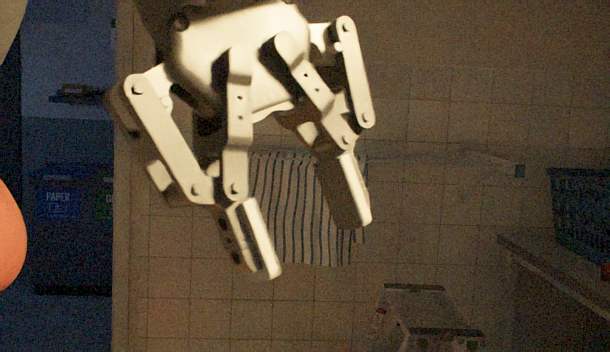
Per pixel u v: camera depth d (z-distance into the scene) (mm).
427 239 2438
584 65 2403
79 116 4369
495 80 2376
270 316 2428
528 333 2522
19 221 870
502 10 2351
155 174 284
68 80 4331
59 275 4085
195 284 2388
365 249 2423
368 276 2438
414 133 2378
